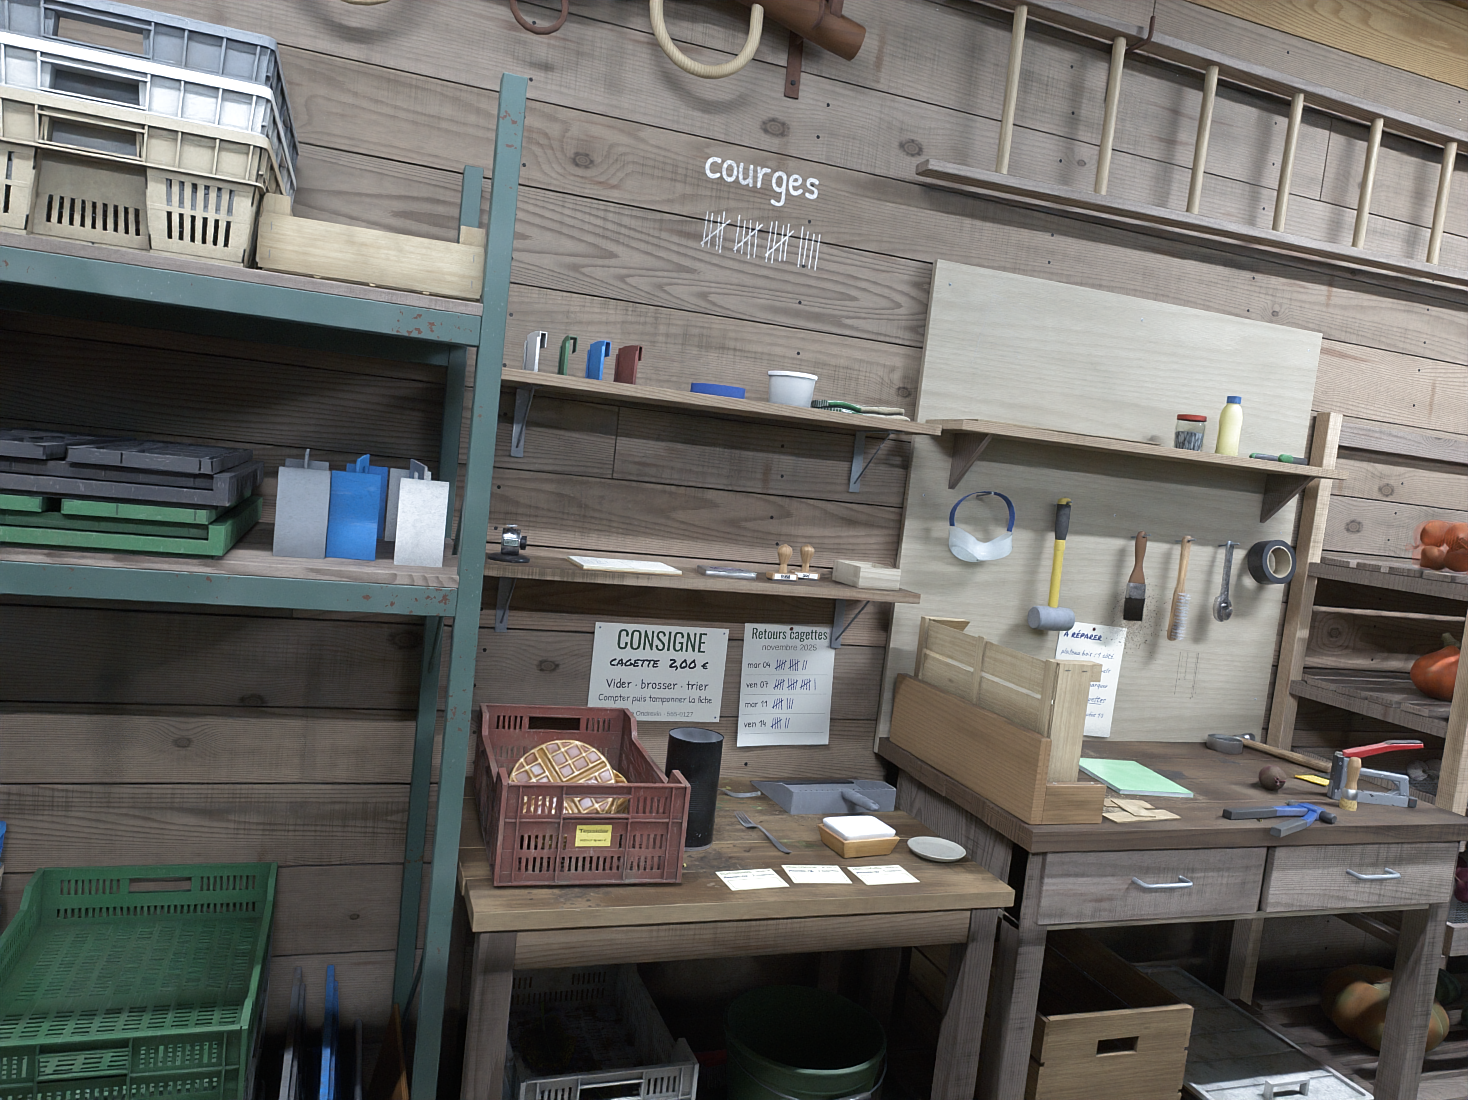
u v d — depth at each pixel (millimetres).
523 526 2165
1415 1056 2344
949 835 2189
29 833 1933
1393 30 2768
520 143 1484
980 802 2059
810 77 2258
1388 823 2200
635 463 2227
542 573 1977
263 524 1938
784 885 1774
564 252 2130
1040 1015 2049
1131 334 2569
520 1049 2044
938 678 2319
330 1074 1777
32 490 1343
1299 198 2730
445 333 1480
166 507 1386
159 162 1346
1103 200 2427
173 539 1392
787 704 2406
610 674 2257
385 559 1630
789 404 2165
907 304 2396
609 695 2262
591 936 1640
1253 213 2687
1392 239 2850
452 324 1482
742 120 2220
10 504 1327
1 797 1911
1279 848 2118
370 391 2037
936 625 2343
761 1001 2135
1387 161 2814
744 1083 1925
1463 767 2396
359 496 1582
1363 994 2728
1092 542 2601
